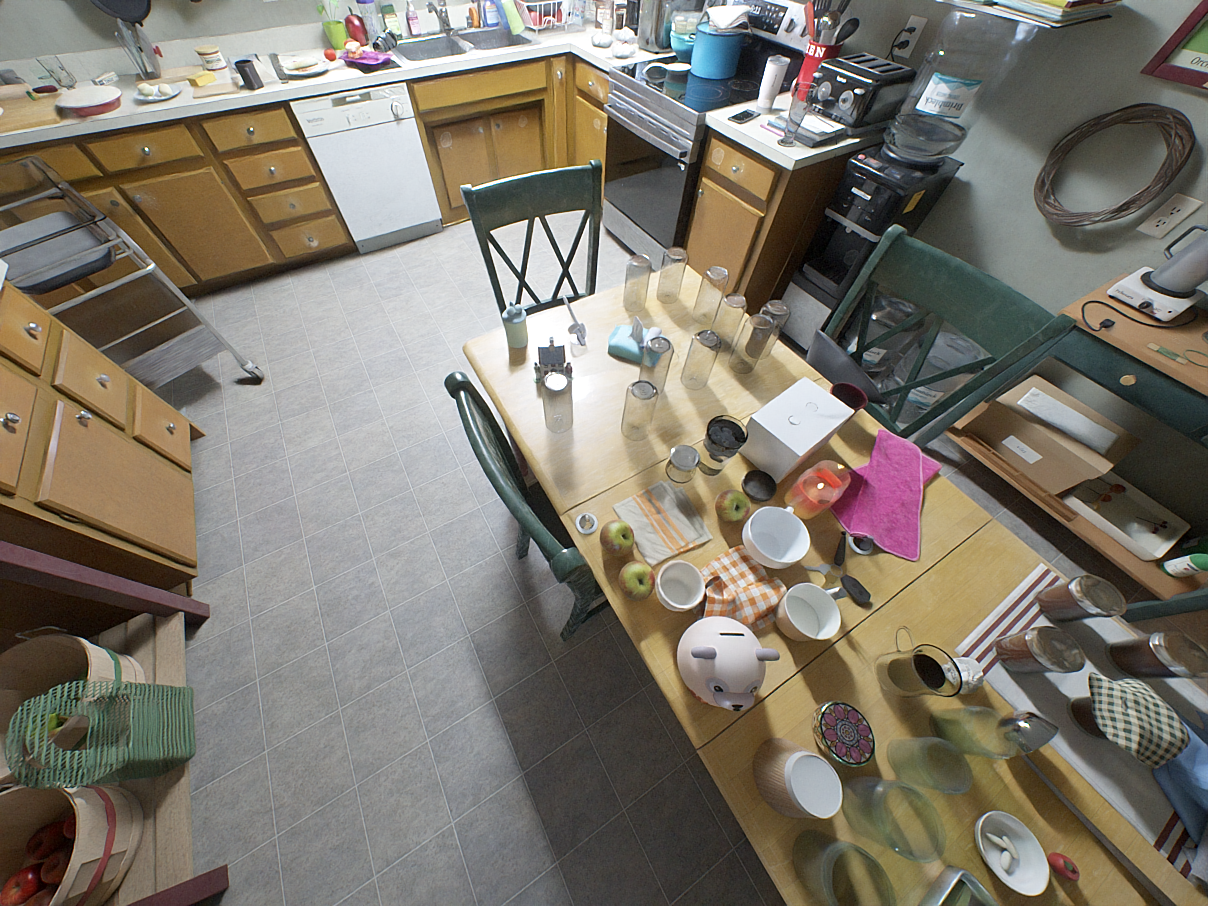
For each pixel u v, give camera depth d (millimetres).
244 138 2100
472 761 1296
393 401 2108
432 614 1538
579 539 916
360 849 1184
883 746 706
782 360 1218
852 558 888
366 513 1764
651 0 2201
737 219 1981
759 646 673
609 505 956
